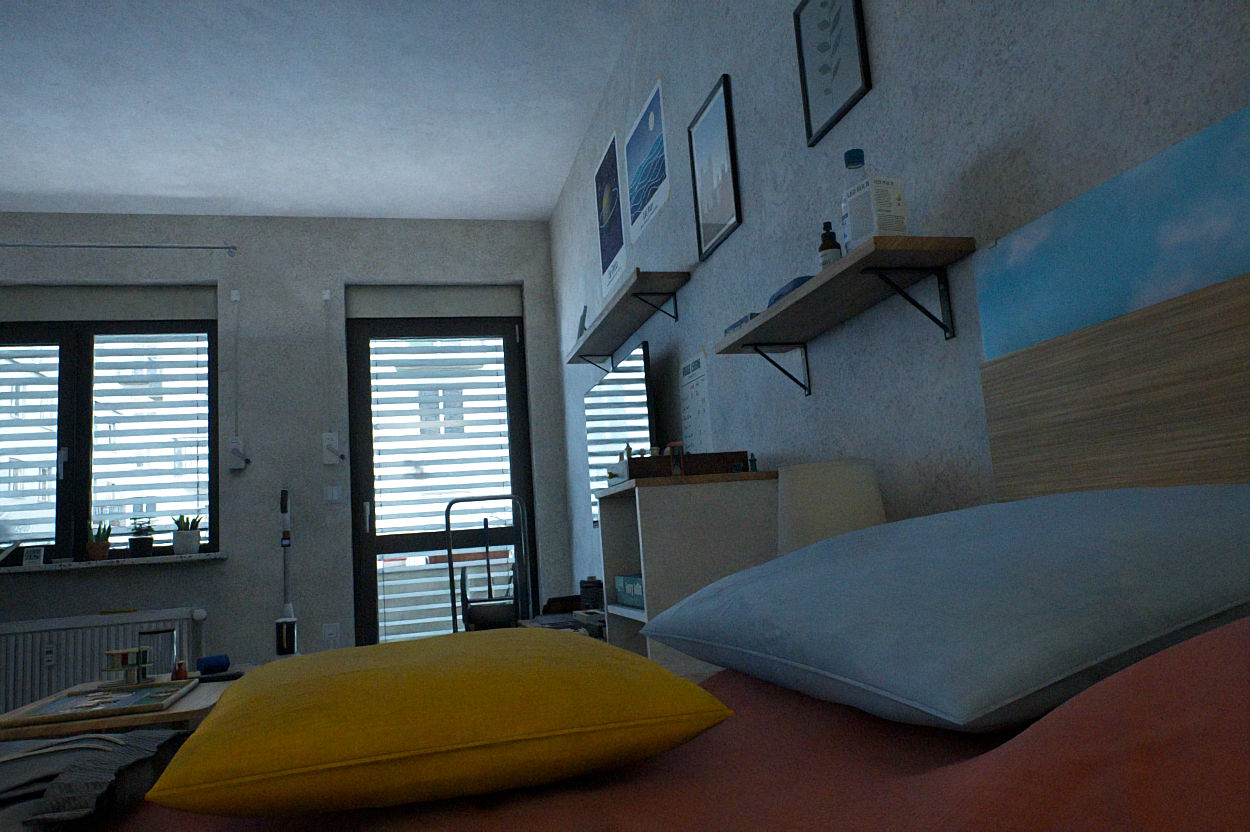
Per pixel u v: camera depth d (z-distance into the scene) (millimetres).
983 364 1233
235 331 4461
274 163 4007
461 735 582
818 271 1820
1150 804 329
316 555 4398
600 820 581
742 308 2228
